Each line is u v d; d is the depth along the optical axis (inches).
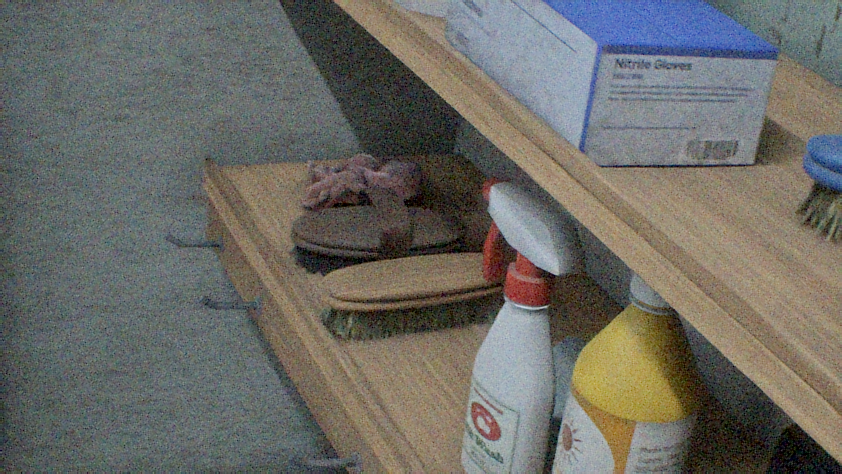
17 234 55.81
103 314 59.48
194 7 54.50
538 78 32.42
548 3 31.72
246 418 65.58
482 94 33.94
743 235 29.12
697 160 32.03
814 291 27.27
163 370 62.25
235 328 62.88
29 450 61.06
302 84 58.39
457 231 51.62
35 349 58.77
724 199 30.70
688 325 48.11
